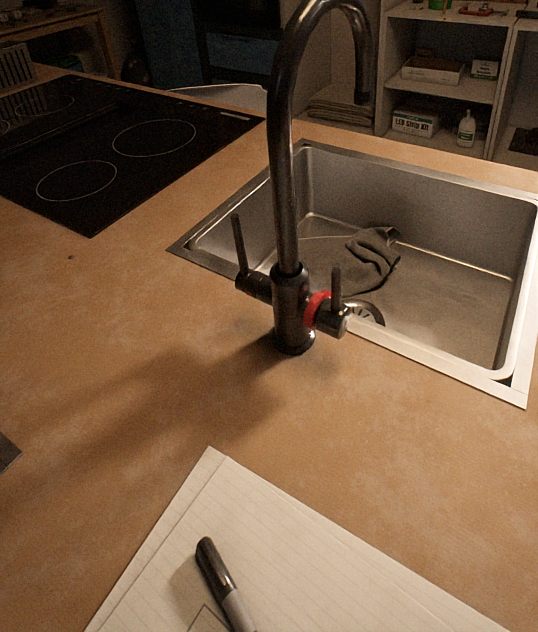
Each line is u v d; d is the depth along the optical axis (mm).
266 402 487
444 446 441
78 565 372
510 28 1932
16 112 1208
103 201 824
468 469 422
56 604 351
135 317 594
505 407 472
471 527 384
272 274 497
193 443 452
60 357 545
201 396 495
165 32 2993
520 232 818
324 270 888
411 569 361
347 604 339
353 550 370
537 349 530
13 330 583
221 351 544
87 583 361
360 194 973
